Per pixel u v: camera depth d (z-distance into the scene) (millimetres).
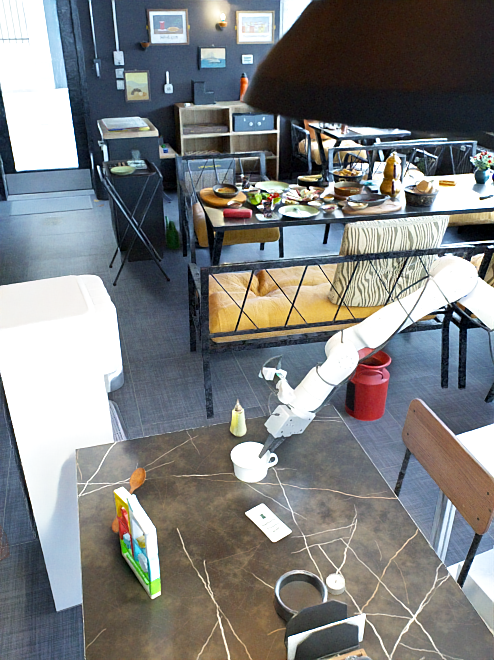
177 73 6212
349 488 1482
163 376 3297
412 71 332
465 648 1111
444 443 1566
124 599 1206
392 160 3655
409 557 1295
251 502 1441
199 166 4684
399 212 3473
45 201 6276
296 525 1376
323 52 366
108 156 4368
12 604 2039
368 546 1322
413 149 5557
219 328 2876
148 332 3745
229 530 1364
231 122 6250
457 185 3986
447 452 1554
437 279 1351
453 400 3088
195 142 6577
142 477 1508
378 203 3511
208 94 6177
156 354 3507
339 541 1335
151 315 3952
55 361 1601
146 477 1519
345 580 1244
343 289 2885
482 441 1679
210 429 1691
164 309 4030
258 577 1251
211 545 1326
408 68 333
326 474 1526
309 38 381
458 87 324
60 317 1574
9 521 2368
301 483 1498
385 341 1350
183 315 3950
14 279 4483
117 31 5886
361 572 1261
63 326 1566
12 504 2450
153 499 1451
